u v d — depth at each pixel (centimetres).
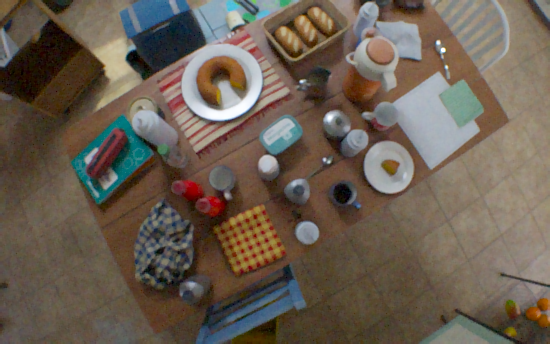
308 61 116.9
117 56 199.0
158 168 112.1
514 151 191.4
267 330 170.2
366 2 114.0
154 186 111.3
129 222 109.8
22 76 158.2
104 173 107.0
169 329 178.3
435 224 185.8
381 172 111.5
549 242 184.0
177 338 177.7
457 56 117.6
